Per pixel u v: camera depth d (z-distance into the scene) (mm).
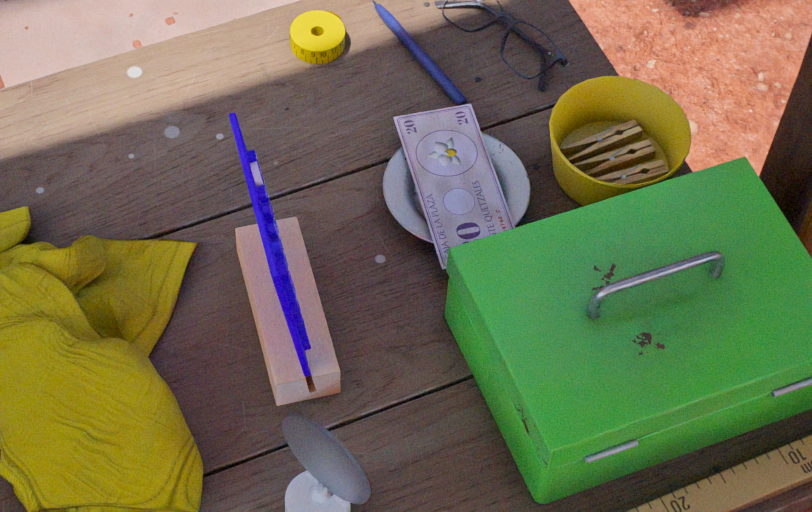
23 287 1226
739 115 2414
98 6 2487
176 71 1434
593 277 1217
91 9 2483
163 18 2478
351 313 1300
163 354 1273
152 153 1383
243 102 1417
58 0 2491
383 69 1443
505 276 1215
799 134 1292
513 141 1403
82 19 2471
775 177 1344
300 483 1181
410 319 1298
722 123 2405
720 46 2490
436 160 1360
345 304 1304
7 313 1216
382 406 1254
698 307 1205
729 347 1187
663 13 2523
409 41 1449
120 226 1339
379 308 1303
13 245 1304
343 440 1235
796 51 2490
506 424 1218
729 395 1177
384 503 1207
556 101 1430
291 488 1179
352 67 1443
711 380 1171
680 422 1182
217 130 1399
